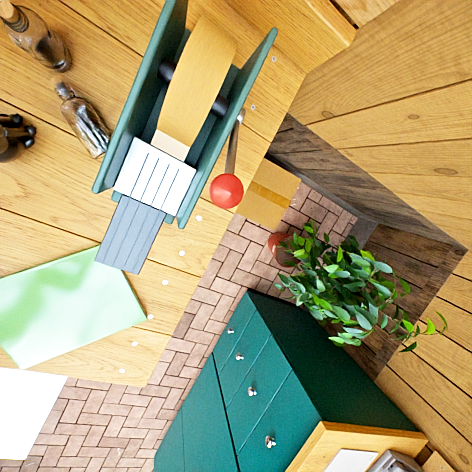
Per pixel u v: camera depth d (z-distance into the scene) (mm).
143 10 302
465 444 828
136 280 412
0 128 256
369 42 316
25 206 334
